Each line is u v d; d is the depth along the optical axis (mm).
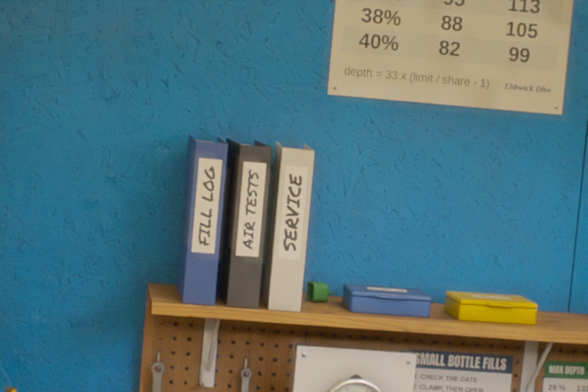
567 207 3060
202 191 2751
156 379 2947
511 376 3048
